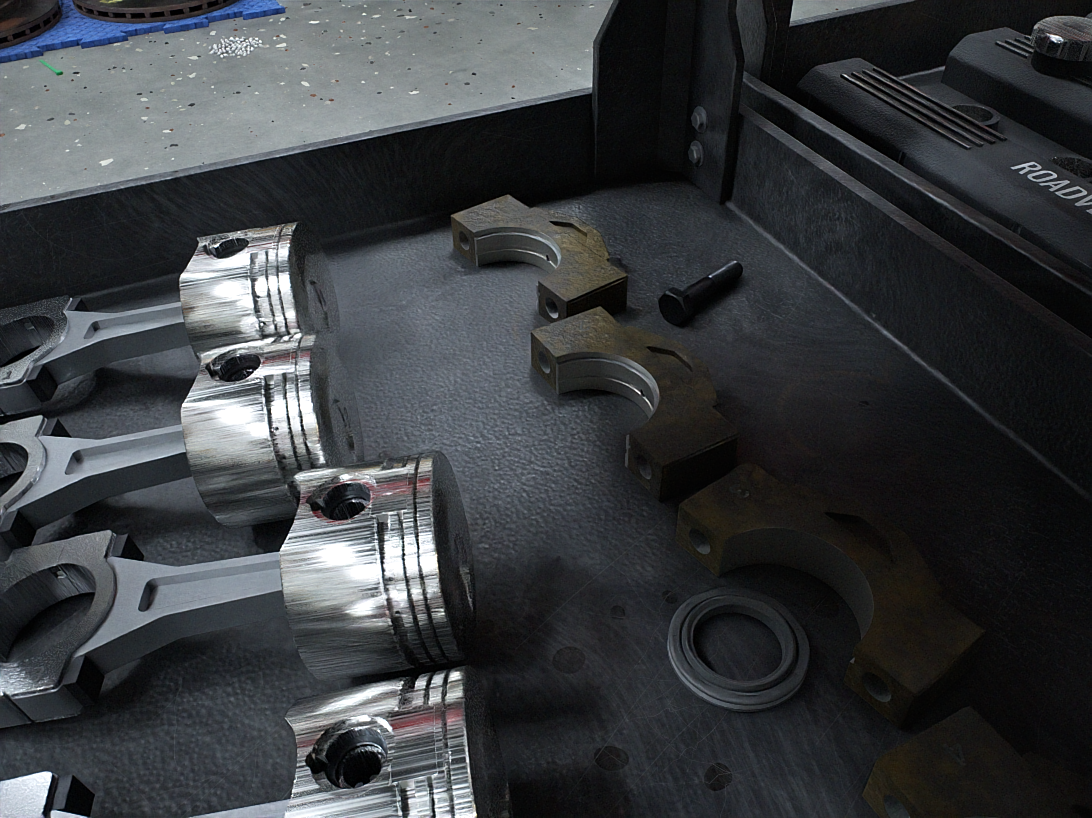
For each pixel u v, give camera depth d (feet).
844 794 1.149
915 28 2.655
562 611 1.357
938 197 1.793
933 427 1.633
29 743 1.216
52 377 1.673
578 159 2.262
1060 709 1.229
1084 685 1.255
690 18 2.087
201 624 1.245
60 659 1.196
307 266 1.623
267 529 1.482
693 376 1.629
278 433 1.323
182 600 1.262
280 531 1.478
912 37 2.668
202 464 1.317
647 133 2.266
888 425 1.638
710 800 1.146
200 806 1.150
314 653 1.140
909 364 1.762
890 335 1.816
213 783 1.172
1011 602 1.356
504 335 1.847
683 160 2.296
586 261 1.894
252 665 1.298
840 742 1.200
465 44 4.561
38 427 1.522
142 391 1.737
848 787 1.155
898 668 1.187
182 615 1.230
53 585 1.349
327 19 4.845
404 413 1.681
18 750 1.209
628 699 1.250
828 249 1.927
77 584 1.355
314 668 1.159
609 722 1.225
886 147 2.223
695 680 1.245
